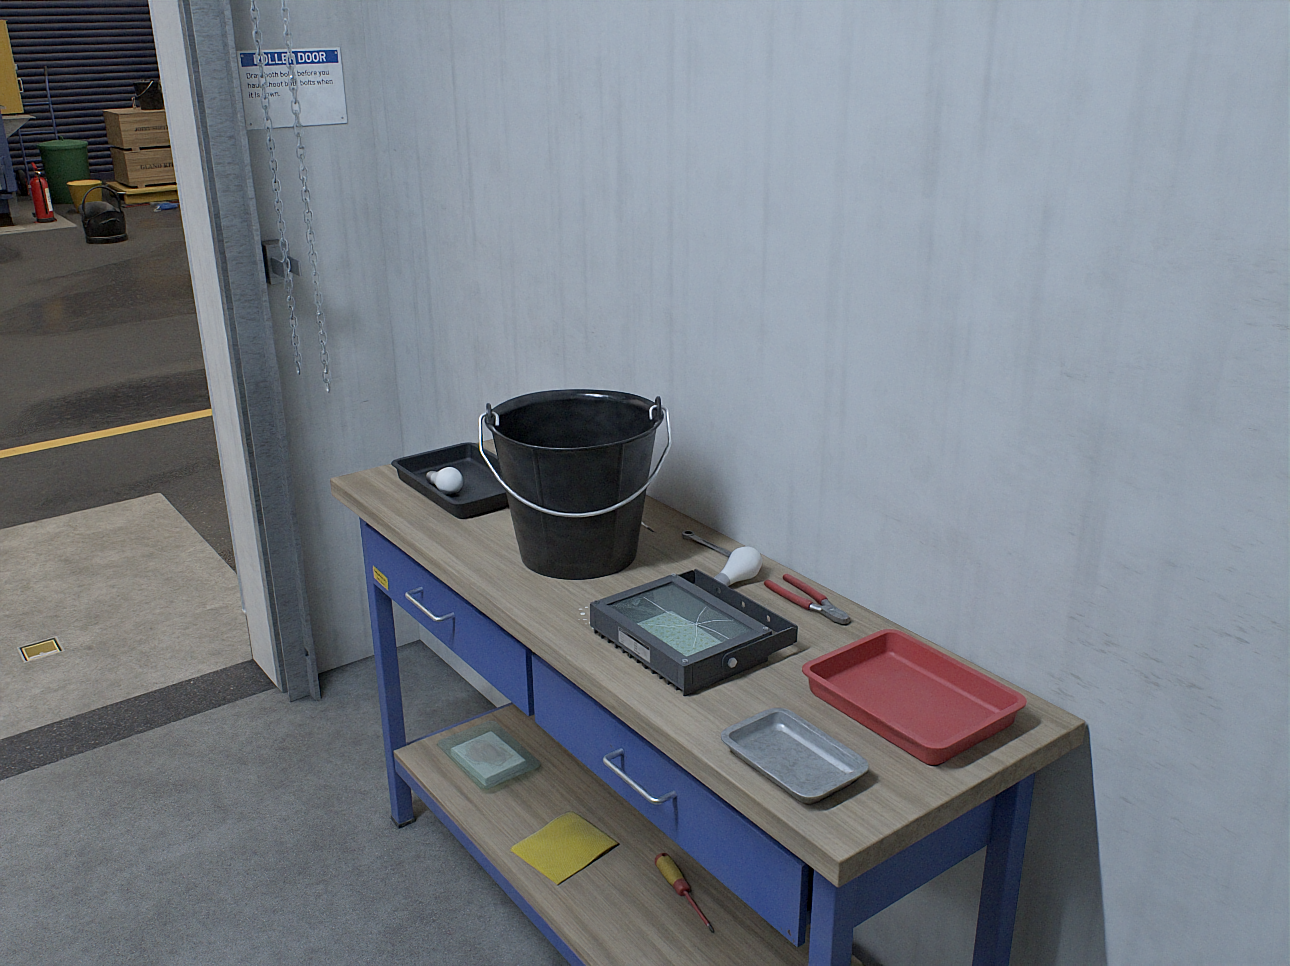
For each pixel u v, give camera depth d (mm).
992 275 1591
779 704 1676
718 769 1537
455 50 2612
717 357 2113
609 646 1832
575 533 1993
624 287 2297
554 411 2172
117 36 12935
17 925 2509
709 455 2200
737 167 1953
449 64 2648
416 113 2832
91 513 4542
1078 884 1717
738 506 2165
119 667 3483
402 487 2442
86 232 9679
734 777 1520
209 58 2672
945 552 1777
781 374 1984
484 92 2553
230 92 2713
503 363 2769
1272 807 1440
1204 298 1360
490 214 2656
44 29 12499
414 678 3406
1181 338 1394
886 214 1717
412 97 2829
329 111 2962
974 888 1895
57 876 2649
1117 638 1564
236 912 2537
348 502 2434
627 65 2128
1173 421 1427
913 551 1831
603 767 1856
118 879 2637
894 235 1714
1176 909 1588
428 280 2990
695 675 1693
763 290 1972
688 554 2132
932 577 1811
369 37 2941
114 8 12829
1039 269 1530
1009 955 1798
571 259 2427
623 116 2172
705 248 2069
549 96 2354
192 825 2808
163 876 2645
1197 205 1342
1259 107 1262
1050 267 1516
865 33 1671
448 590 2195
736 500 2165
